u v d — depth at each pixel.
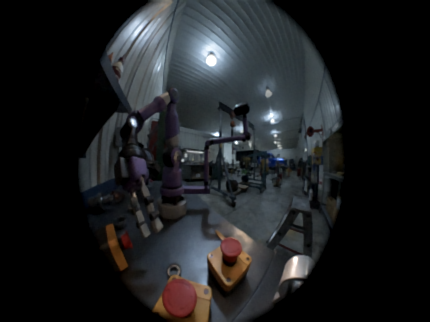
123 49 0.174
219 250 0.123
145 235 0.103
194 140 5.643
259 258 0.121
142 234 0.100
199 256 0.145
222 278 0.071
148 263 0.090
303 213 0.345
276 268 0.081
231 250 0.096
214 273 0.086
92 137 0.108
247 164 8.850
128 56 0.244
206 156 0.379
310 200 1.182
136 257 0.087
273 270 0.080
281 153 10.814
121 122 0.389
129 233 0.133
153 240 0.154
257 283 0.070
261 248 0.146
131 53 0.271
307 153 4.163
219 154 2.751
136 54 0.340
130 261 0.070
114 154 0.360
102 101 0.124
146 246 0.127
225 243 0.111
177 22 1.072
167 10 0.364
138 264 0.076
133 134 0.139
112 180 0.290
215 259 0.104
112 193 0.230
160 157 0.957
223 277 0.073
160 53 0.981
